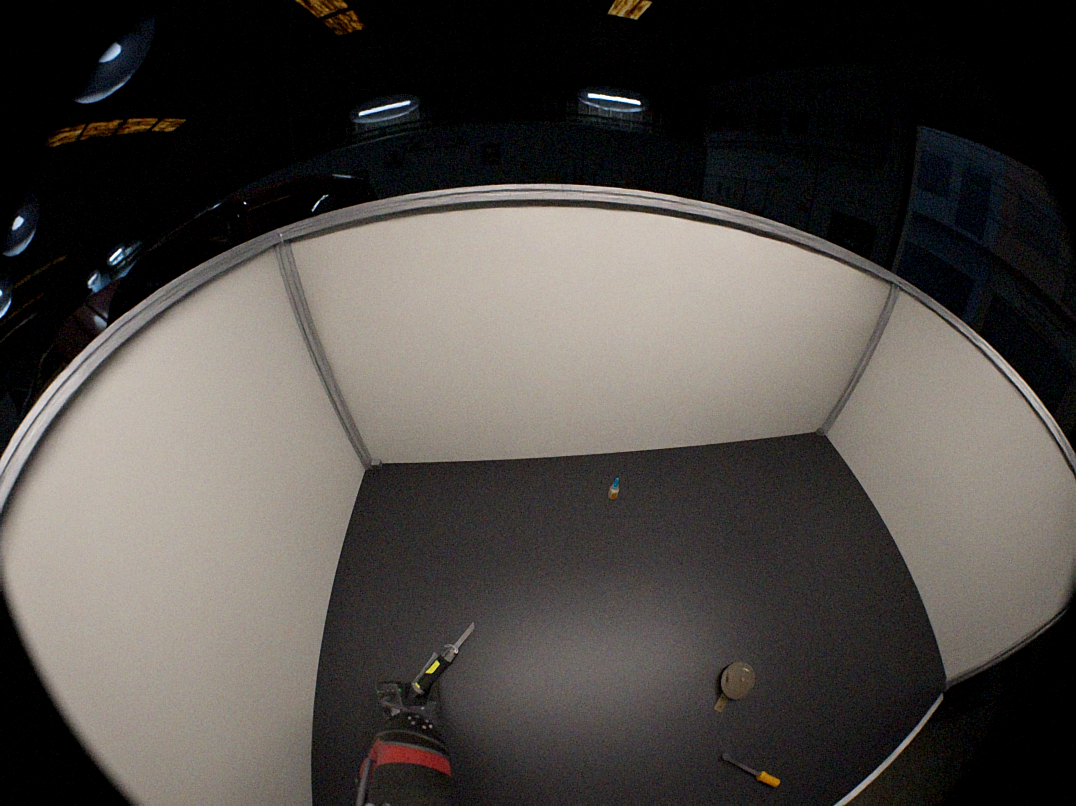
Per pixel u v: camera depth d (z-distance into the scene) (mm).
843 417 976
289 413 591
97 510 111
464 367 781
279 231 460
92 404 118
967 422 372
